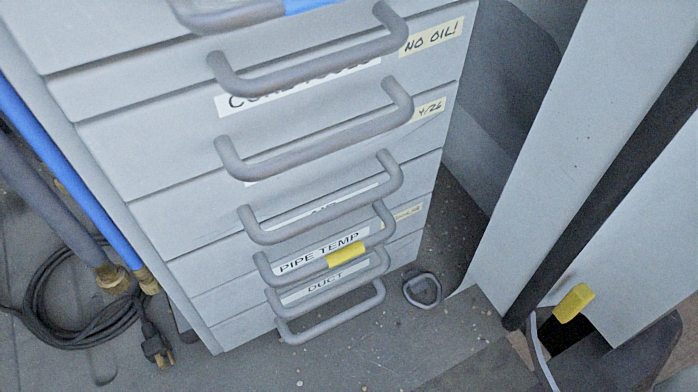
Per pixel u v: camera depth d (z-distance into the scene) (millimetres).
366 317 597
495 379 553
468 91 656
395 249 546
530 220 415
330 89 306
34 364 561
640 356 585
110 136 253
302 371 557
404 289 611
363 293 616
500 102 601
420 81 343
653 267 452
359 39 288
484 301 610
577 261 467
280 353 570
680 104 250
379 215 436
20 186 278
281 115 302
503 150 638
